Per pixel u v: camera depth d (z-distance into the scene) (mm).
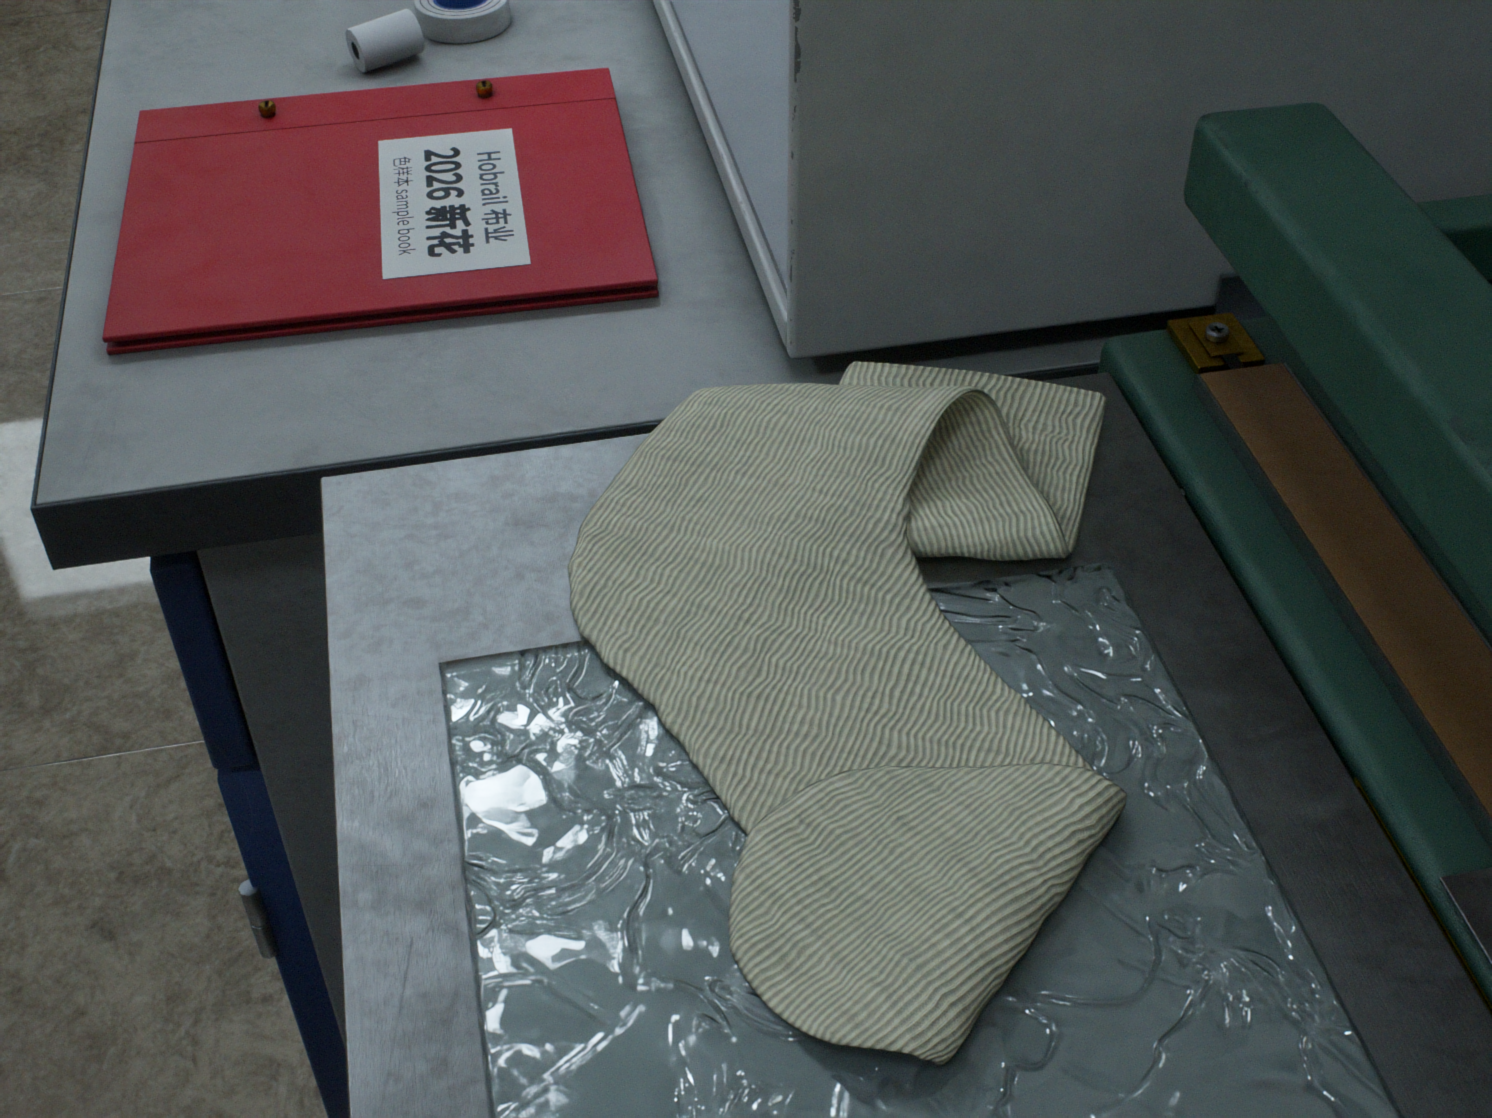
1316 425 556
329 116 807
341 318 703
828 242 631
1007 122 612
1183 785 458
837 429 536
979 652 494
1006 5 582
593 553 521
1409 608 494
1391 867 437
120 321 693
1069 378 589
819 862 432
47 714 1633
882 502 518
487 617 506
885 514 515
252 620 693
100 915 1464
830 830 439
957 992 396
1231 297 682
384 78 861
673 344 693
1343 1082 393
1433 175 666
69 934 1450
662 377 677
